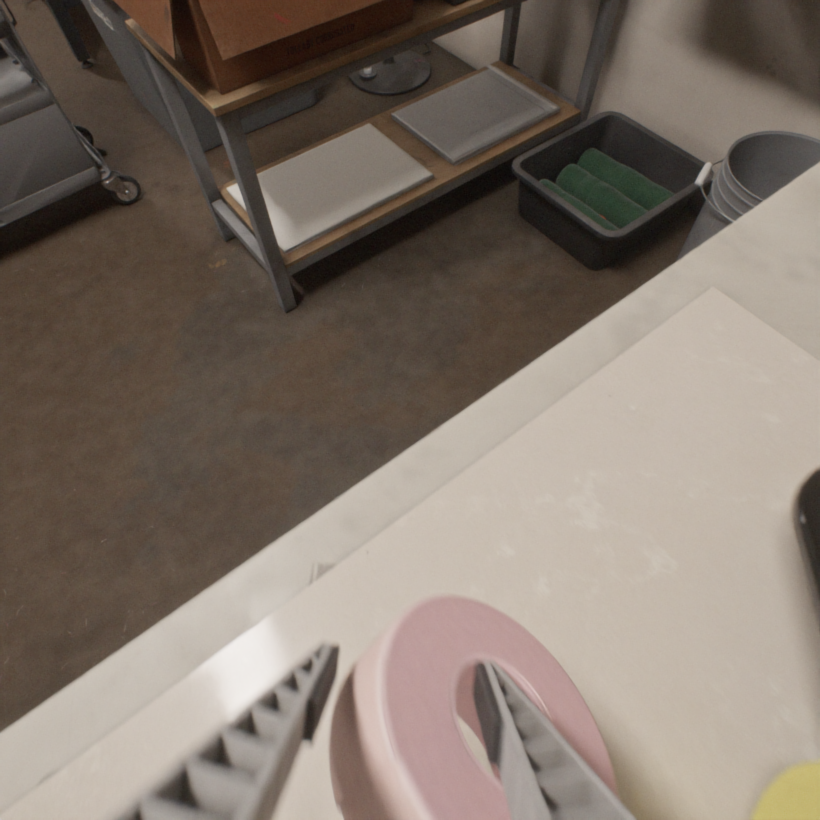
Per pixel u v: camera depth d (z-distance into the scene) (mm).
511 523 280
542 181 1654
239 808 74
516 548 273
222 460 1290
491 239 1660
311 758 229
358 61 1125
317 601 261
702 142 1580
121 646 1084
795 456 297
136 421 1347
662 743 230
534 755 94
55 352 1459
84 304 1545
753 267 371
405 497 289
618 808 78
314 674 115
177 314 1522
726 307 351
